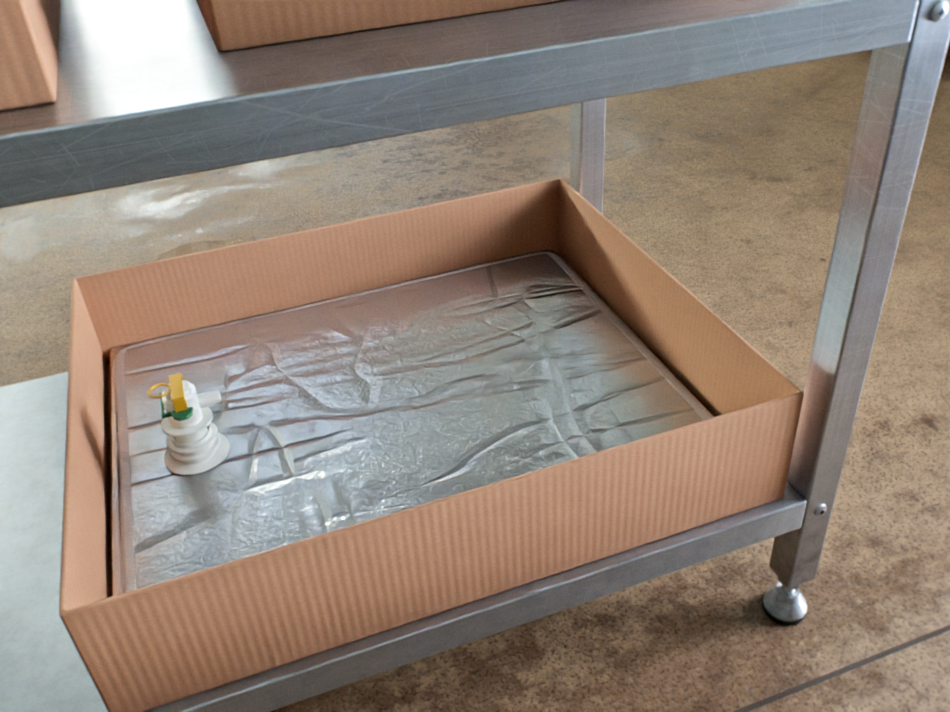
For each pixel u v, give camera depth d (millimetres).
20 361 1232
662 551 682
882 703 739
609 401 789
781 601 803
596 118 954
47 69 393
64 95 405
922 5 495
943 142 1692
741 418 647
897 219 579
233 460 750
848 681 757
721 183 1592
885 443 1002
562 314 911
